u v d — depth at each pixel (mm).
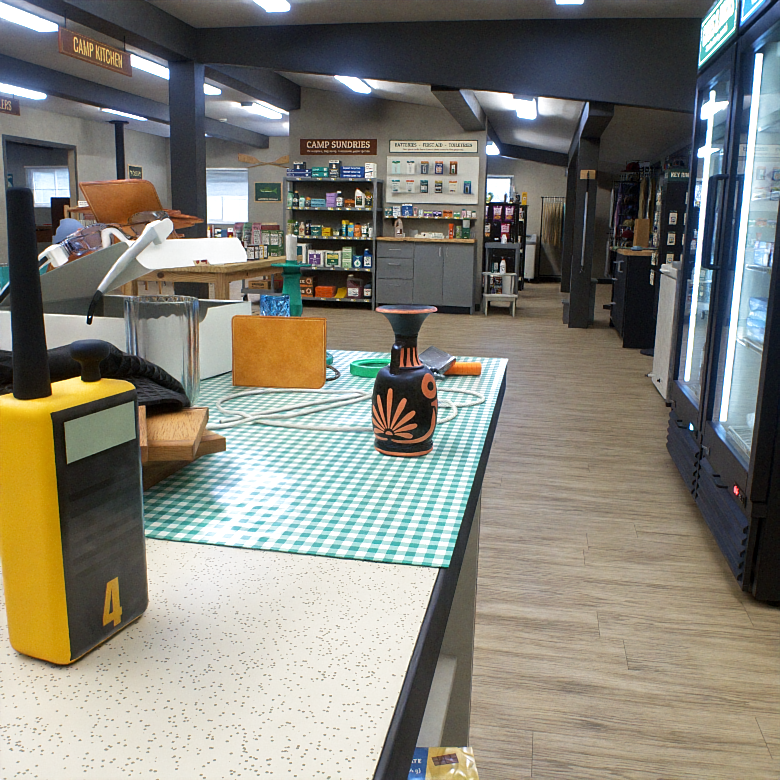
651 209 9490
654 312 6937
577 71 6380
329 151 9960
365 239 9681
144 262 753
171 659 318
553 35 6358
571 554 2688
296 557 419
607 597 2378
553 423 4459
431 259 9528
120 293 11441
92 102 9791
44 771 250
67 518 298
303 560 415
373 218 9607
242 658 320
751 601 2361
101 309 1012
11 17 6258
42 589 300
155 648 326
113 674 306
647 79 6292
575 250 8444
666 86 6276
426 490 524
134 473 333
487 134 9680
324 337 812
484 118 9358
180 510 478
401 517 475
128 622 339
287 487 524
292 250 947
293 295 953
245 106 11335
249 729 275
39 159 16990
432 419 598
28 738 266
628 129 8535
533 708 1821
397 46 6604
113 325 769
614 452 3911
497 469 3605
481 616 2251
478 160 9624
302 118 9946
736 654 2062
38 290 289
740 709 1821
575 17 6268
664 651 2075
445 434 663
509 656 2043
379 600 373
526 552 2698
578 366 6272
